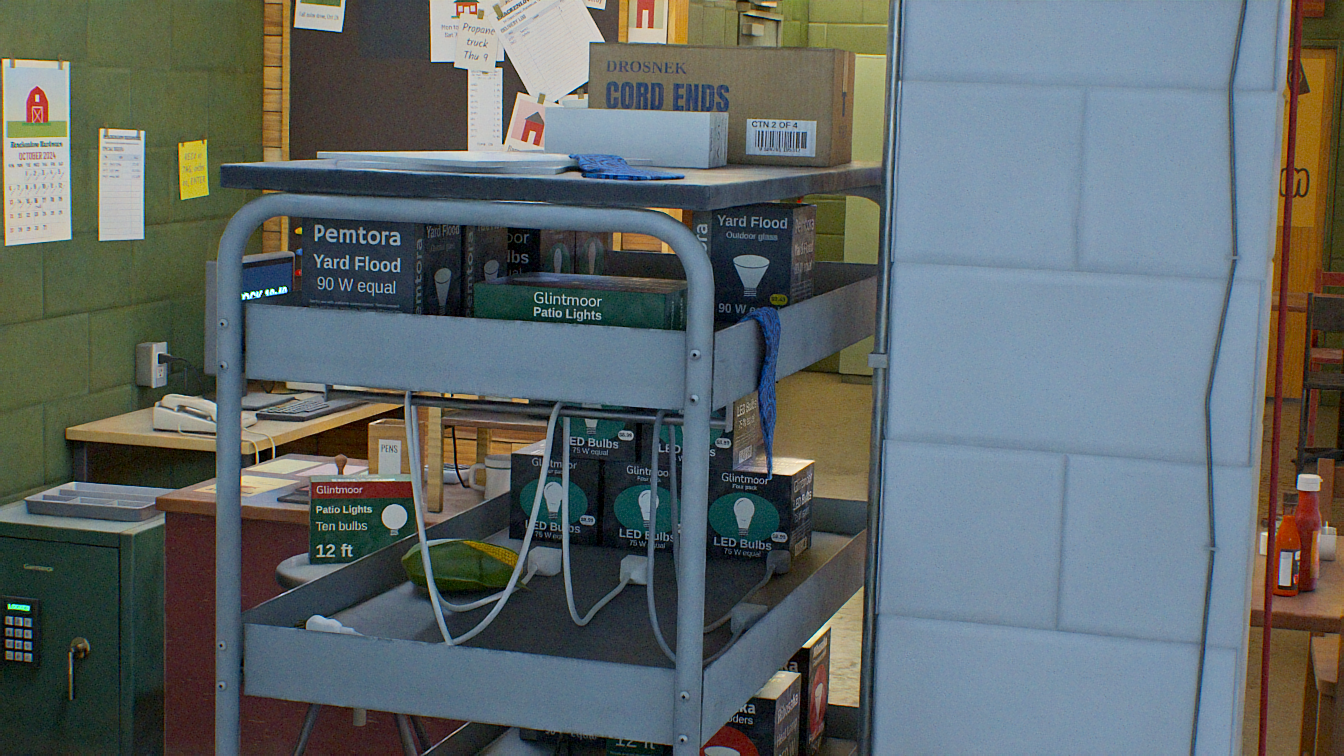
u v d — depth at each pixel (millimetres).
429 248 2215
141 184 5673
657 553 2839
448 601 2539
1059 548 2457
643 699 2103
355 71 6178
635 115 2455
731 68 2623
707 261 2020
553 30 5991
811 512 2901
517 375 2102
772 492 2791
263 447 5335
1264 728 2456
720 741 2655
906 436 2490
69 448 5429
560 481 2871
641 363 2064
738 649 2209
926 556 2498
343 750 4614
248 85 6199
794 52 2607
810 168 2563
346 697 2194
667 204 2020
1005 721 2494
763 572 2746
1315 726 4911
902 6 2440
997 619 2484
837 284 2977
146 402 5773
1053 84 2400
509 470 4697
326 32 6189
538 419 4576
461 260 2310
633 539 2850
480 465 4724
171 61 5786
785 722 2684
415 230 2178
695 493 2042
